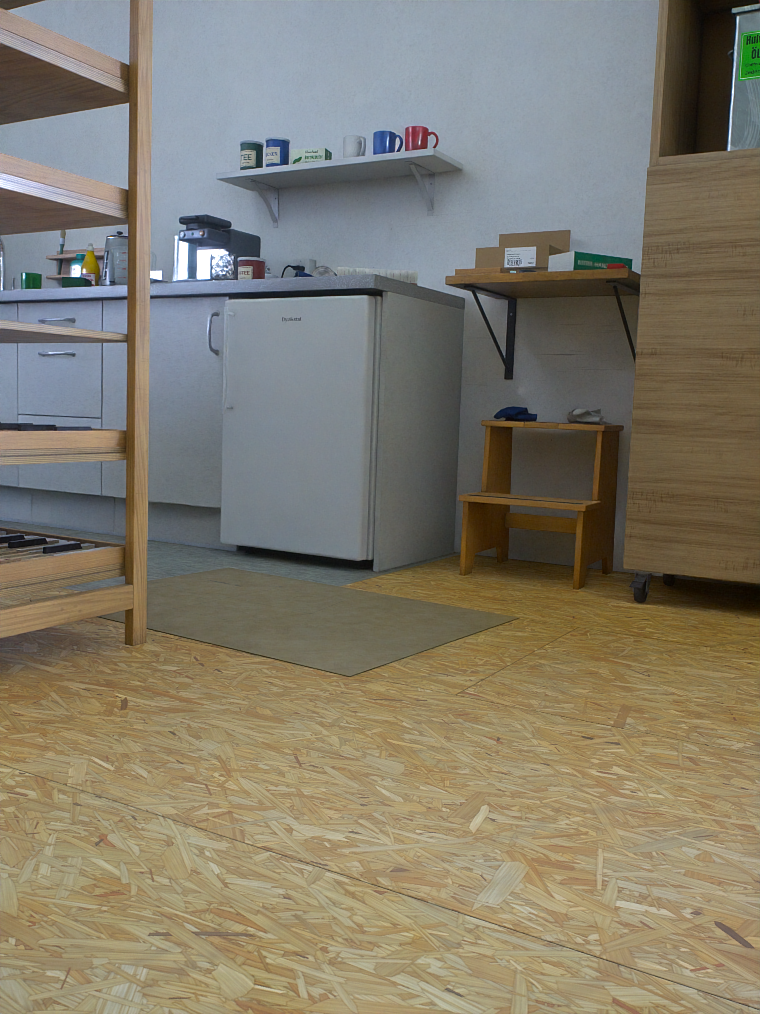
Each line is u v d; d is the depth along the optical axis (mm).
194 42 3884
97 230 4225
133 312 1924
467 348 3374
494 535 3172
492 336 3151
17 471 3733
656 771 1394
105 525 3604
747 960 915
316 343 2950
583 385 3173
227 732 1494
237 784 1293
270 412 3056
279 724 1540
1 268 4396
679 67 2628
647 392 2563
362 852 1109
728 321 2448
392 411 2985
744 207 2410
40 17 4309
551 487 3254
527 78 3196
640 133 3024
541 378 3244
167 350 3304
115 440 1942
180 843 1115
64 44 1755
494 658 1996
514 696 1735
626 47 3027
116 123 4125
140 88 1883
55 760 1355
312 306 2948
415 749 1449
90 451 1888
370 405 2911
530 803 1264
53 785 1268
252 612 2339
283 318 3005
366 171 3402
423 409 3162
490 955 908
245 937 924
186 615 2282
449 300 3260
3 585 1735
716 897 1034
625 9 3020
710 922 982
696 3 2729
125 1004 816
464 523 2964
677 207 2492
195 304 3228
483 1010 825
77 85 1844
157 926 938
